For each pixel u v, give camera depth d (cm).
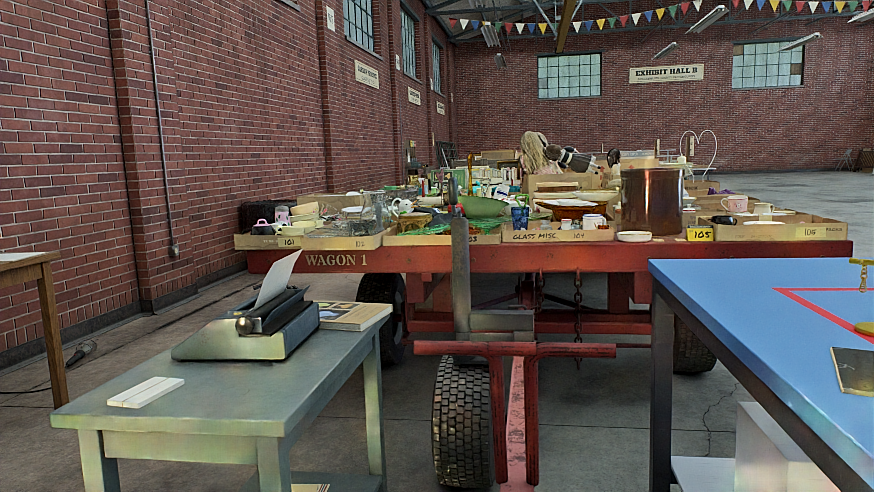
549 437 239.7
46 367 346.9
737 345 98.4
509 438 132.8
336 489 178.9
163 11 476.0
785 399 80.4
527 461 112.0
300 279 572.3
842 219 858.9
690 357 284.3
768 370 85.9
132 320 442.6
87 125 406.9
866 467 61.4
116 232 433.7
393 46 1257.1
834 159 2108.6
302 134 782.1
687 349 282.6
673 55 2190.2
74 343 389.3
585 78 2264.8
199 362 140.4
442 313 319.0
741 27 2141.0
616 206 297.9
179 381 125.8
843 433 65.8
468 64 2309.2
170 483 216.0
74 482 219.4
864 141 2135.4
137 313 453.4
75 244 395.0
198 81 541.6
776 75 2160.1
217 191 571.3
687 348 281.6
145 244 450.5
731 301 121.3
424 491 204.6
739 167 2212.4
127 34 433.4
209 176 557.6
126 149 440.7
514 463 122.2
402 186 521.8
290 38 748.5
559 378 301.1
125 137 439.3
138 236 450.1
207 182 555.0
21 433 261.8
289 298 153.8
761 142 2187.9
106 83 425.4
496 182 462.4
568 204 261.8
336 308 176.9
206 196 552.2
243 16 628.5
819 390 76.8
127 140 439.5
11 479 223.4
